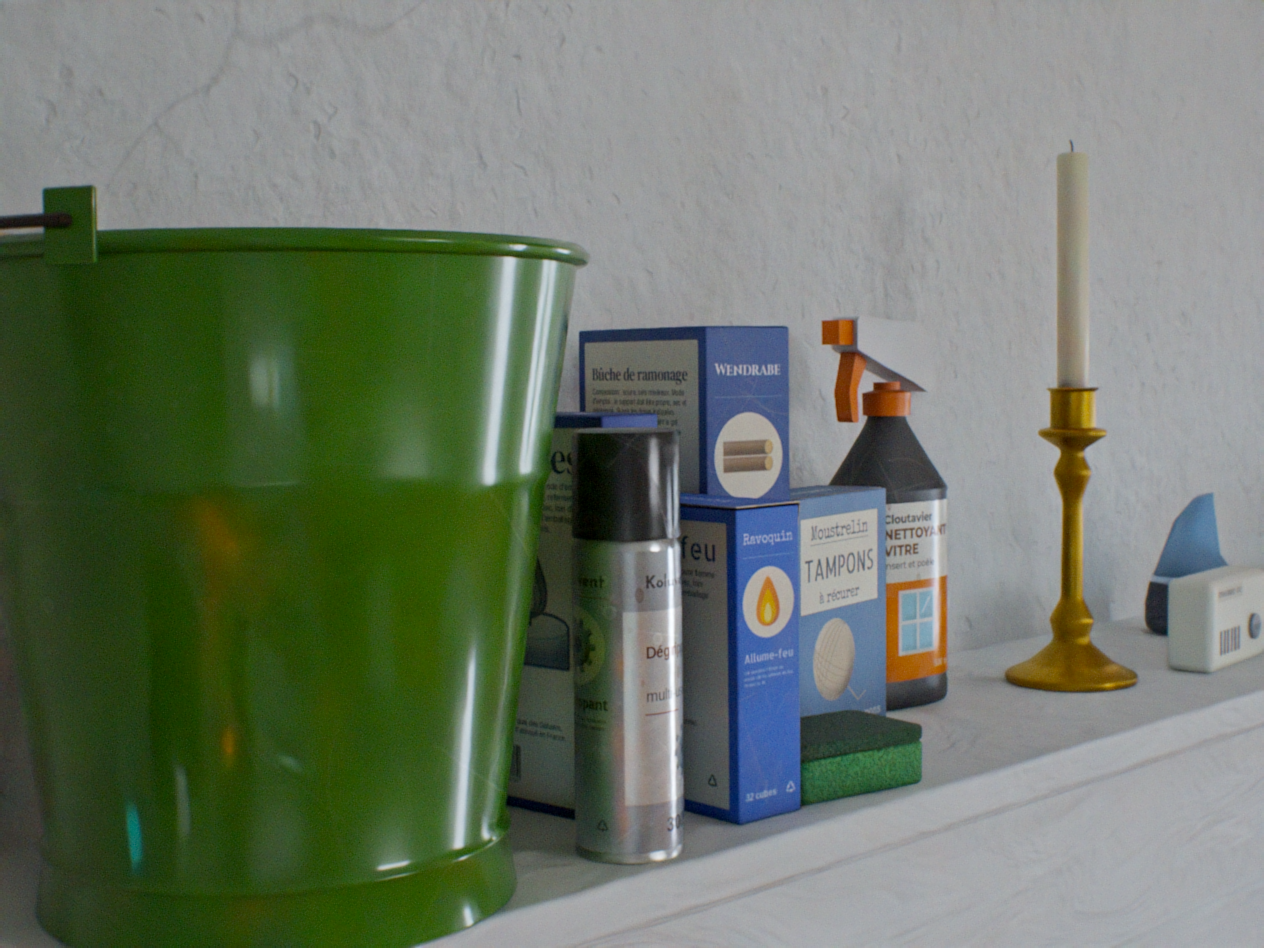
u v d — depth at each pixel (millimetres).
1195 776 1282
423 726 700
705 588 898
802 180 1251
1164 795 1251
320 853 686
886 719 988
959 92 1381
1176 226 1621
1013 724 1126
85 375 649
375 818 694
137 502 654
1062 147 1482
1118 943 1211
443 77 1026
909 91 1338
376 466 666
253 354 642
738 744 886
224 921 681
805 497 1055
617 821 821
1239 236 1706
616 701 817
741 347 973
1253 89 1719
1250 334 1727
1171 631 1308
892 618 1167
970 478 1405
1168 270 1614
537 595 911
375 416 662
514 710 765
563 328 750
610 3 1117
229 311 637
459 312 675
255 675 666
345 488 660
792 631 908
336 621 671
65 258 631
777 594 900
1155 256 1597
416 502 678
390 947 698
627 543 814
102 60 875
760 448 985
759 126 1220
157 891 683
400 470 672
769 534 894
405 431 670
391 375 662
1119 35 1542
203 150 917
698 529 899
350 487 661
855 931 1009
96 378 648
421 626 690
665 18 1152
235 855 680
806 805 928
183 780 675
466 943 733
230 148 930
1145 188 1582
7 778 856
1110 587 1559
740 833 874
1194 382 1655
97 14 873
